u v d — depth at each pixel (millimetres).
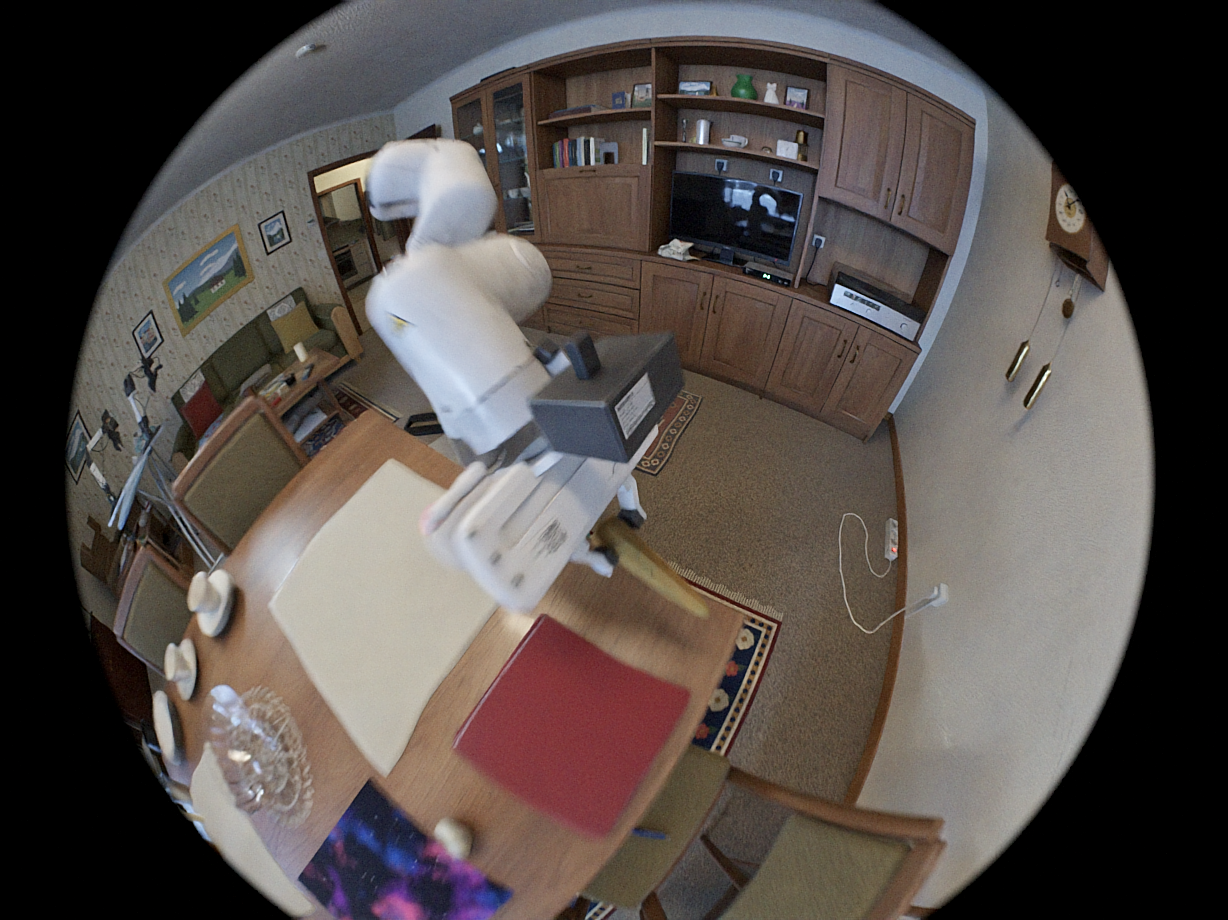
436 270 148
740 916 110
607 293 1888
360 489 506
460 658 341
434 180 217
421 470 534
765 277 1371
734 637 358
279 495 496
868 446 1633
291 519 459
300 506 479
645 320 1900
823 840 151
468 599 391
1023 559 393
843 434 1695
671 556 1249
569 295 2035
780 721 821
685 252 1574
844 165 758
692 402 1831
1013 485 514
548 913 126
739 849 527
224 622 281
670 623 374
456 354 165
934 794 256
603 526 269
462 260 164
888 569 1127
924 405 1309
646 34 665
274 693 251
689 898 406
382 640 343
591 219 1617
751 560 1223
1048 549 293
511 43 820
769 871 162
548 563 210
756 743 784
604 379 132
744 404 1844
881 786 471
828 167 810
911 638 816
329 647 323
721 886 426
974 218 582
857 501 1384
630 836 355
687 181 1307
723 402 1851
